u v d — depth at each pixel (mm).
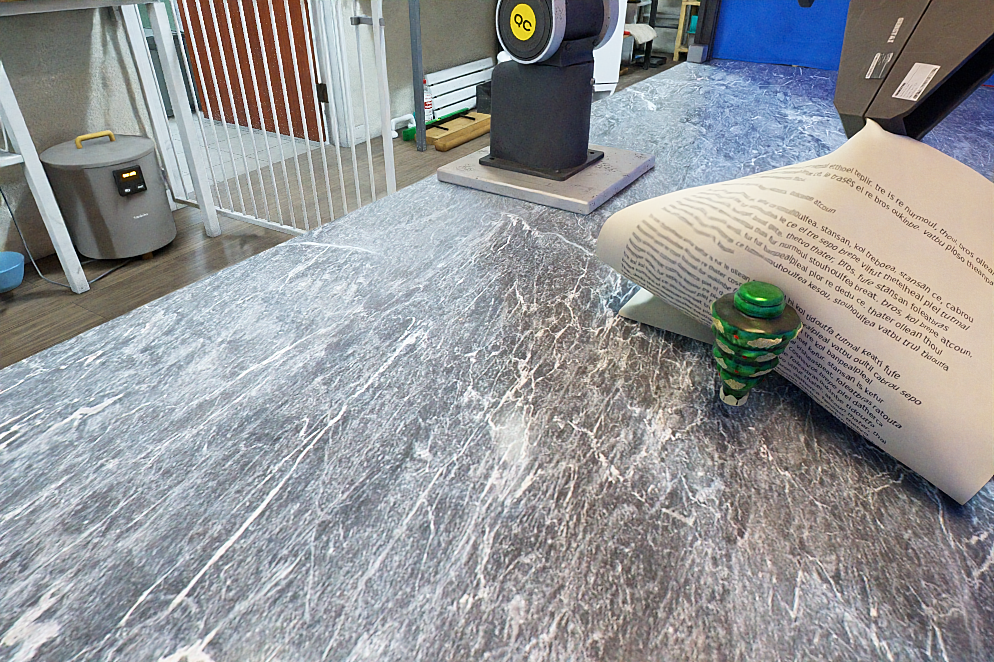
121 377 320
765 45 1094
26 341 1644
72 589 218
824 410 302
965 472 236
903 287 247
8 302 1813
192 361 333
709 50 1119
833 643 203
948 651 201
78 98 2019
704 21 1104
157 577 222
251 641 202
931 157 261
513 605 214
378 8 1546
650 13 4756
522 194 530
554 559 229
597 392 313
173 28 4095
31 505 249
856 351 256
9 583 219
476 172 560
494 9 3897
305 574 223
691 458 274
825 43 1047
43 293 1860
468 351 342
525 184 535
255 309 379
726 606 214
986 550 234
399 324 365
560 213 511
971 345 239
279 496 254
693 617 210
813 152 659
